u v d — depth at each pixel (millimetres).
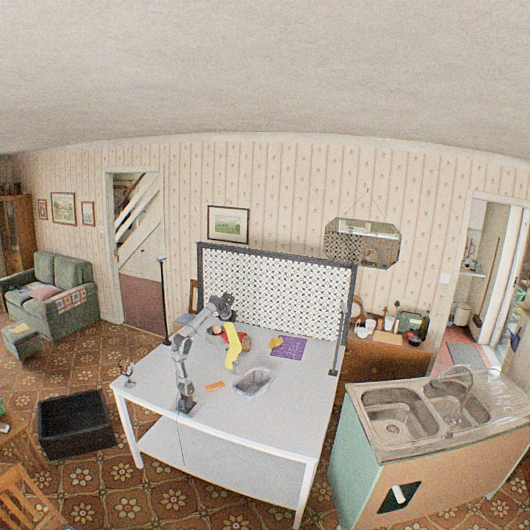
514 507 1338
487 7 334
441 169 2186
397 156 2275
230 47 699
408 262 2452
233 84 1069
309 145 2475
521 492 1446
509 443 1264
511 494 1464
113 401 2439
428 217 2312
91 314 3566
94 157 3252
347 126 1903
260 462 1787
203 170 2836
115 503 1478
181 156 2874
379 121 1592
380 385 1698
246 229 2824
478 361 3295
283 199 2664
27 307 3093
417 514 1377
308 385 1750
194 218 2995
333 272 2136
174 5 460
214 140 2720
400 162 2279
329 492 1763
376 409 1679
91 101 1208
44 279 3685
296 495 1544
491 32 411
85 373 2738
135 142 3000
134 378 1661
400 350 2173
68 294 3176
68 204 3583
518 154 1749
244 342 2058
